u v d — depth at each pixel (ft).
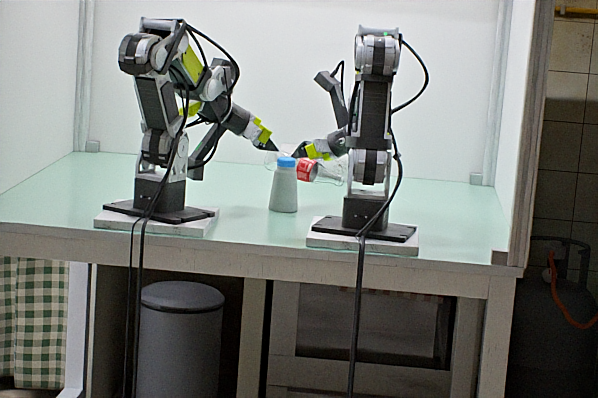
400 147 11.103
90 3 10.988
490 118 10.906
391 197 8.208
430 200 10.192
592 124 13.646
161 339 12.660
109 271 12.808
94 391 12.596
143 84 8.377
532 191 8.118
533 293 12.838
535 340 12.745
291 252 8.298
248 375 12.306
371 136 8.537
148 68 8.184
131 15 11.079
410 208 9.817
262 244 8.304
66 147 10.978
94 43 11.143
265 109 11.132
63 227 8.382
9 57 9.150
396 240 8.364
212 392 12.965
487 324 8.317
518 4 10.195
